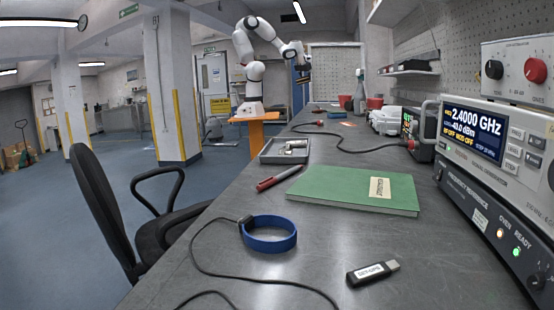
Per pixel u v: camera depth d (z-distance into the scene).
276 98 6.187
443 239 0.244
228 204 0.377
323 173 0.452
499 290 0.147
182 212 0.709
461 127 0.274
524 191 0.150
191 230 0.306
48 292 0.929
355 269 0.214
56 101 3.487
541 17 0.276
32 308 0.763
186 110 3.165
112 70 6.960
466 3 0.634
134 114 6.602
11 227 1.510
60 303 0.884
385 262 0.219
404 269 0.212
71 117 3.657
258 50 5.846
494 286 0.154
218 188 2.500
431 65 1.116
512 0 0.368
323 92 2.148
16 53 2.173
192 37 6.053
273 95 6.177
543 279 0.100
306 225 0.310
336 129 0.919
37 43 2.560
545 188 0.120
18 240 1.341
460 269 0.191
